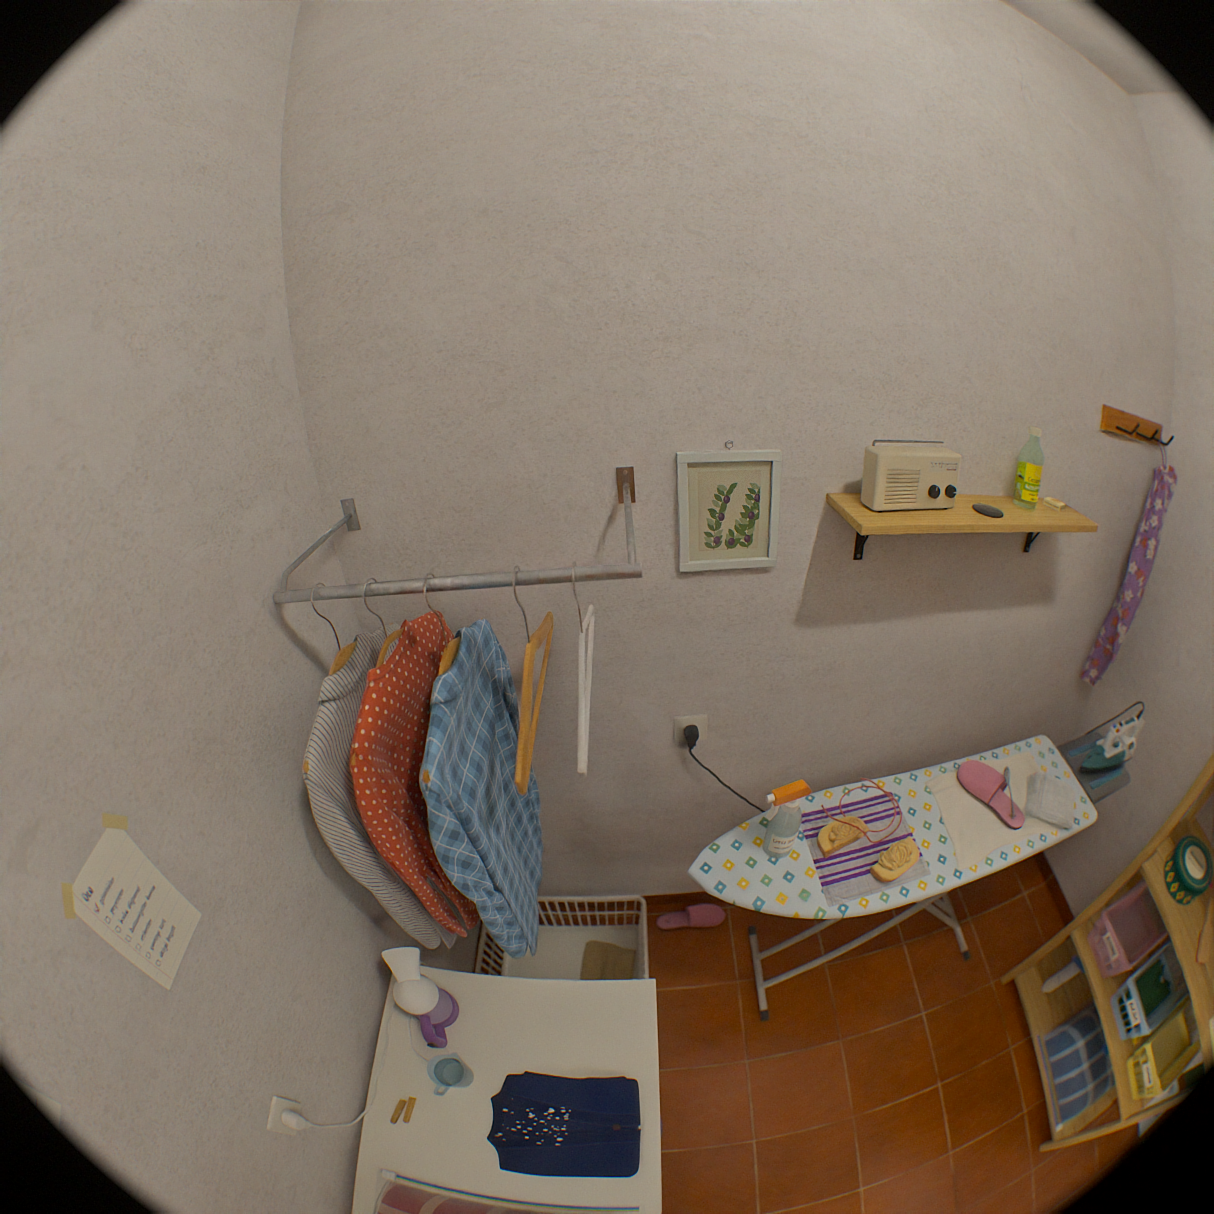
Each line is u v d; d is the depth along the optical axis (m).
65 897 0.209
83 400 0.314
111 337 0.334
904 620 1.071
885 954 1.314
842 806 1.029
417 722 0.836
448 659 0.746
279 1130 0.303
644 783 1.330
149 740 0.435
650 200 0.670
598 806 1.383
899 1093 0.791
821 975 1.312
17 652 0.233
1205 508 0.632
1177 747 0.736
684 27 0.458
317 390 0.825
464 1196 0.364
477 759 0.796
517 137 0.602
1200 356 0.495
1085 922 0.780
